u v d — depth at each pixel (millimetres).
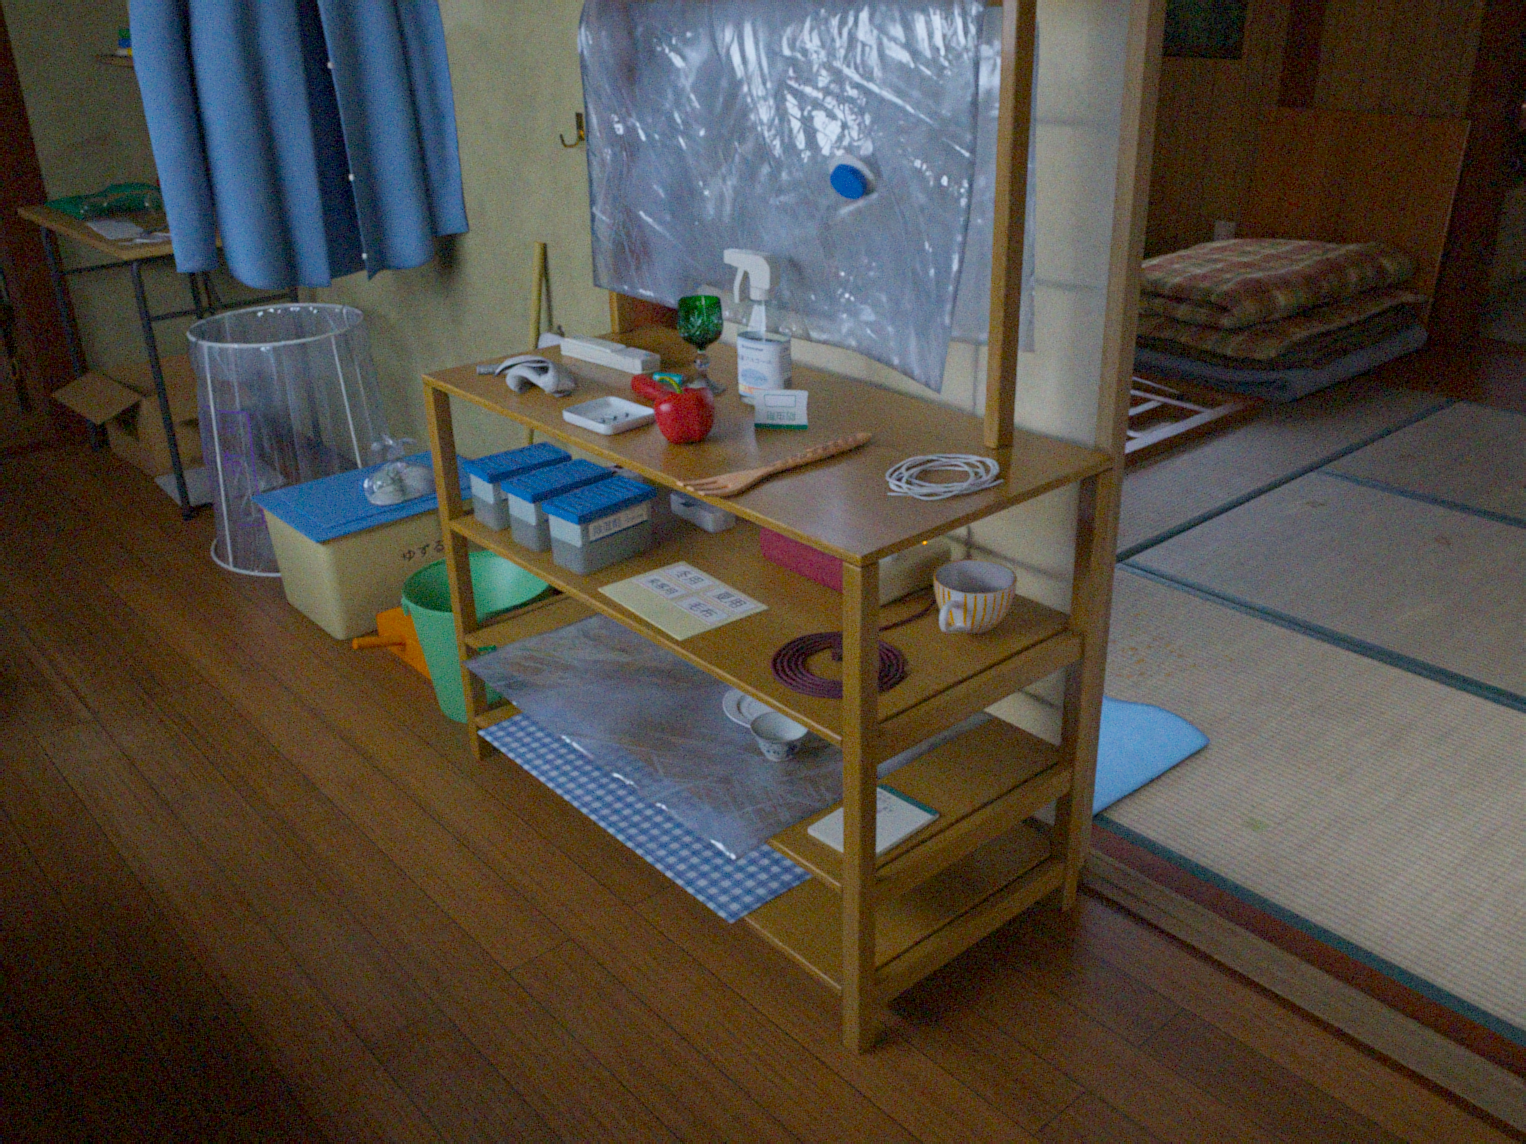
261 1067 1729
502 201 2695
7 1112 1669
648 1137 1612
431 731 2479
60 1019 1816
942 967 1872
